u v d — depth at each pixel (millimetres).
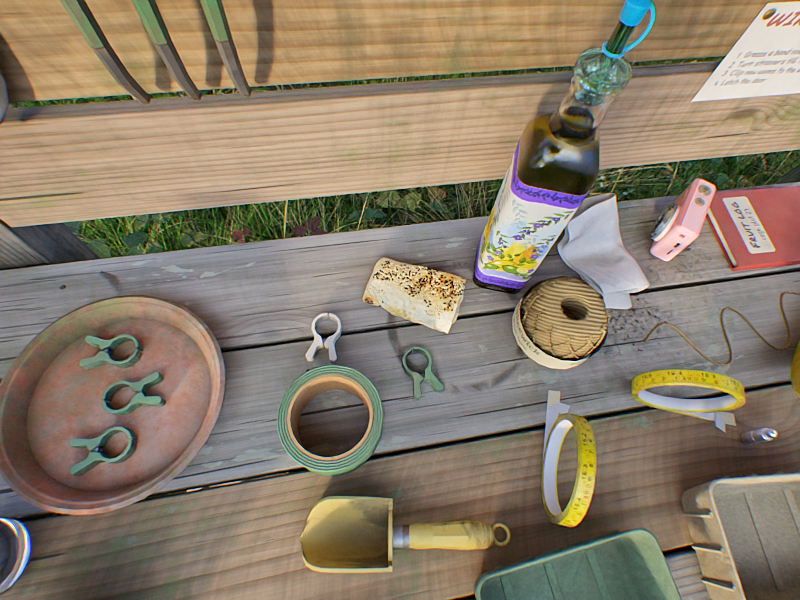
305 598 379
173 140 377
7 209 414
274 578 383
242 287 492
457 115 407
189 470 413
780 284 543
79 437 411
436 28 328
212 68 326
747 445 459
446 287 484
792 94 462
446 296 481
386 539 399
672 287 540
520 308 457
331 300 493
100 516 393
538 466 436
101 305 446
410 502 415
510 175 381
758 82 435
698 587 402
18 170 377
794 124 508
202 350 452
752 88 441
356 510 392
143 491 379
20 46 289
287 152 411
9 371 412
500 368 474
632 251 548
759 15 366
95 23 252
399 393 456
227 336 468
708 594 401
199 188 433
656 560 364
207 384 439
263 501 407
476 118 415
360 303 494
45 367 434
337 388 449
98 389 430
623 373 482
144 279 488
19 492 373
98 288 480
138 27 292
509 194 372
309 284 499
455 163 466
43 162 374
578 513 354
